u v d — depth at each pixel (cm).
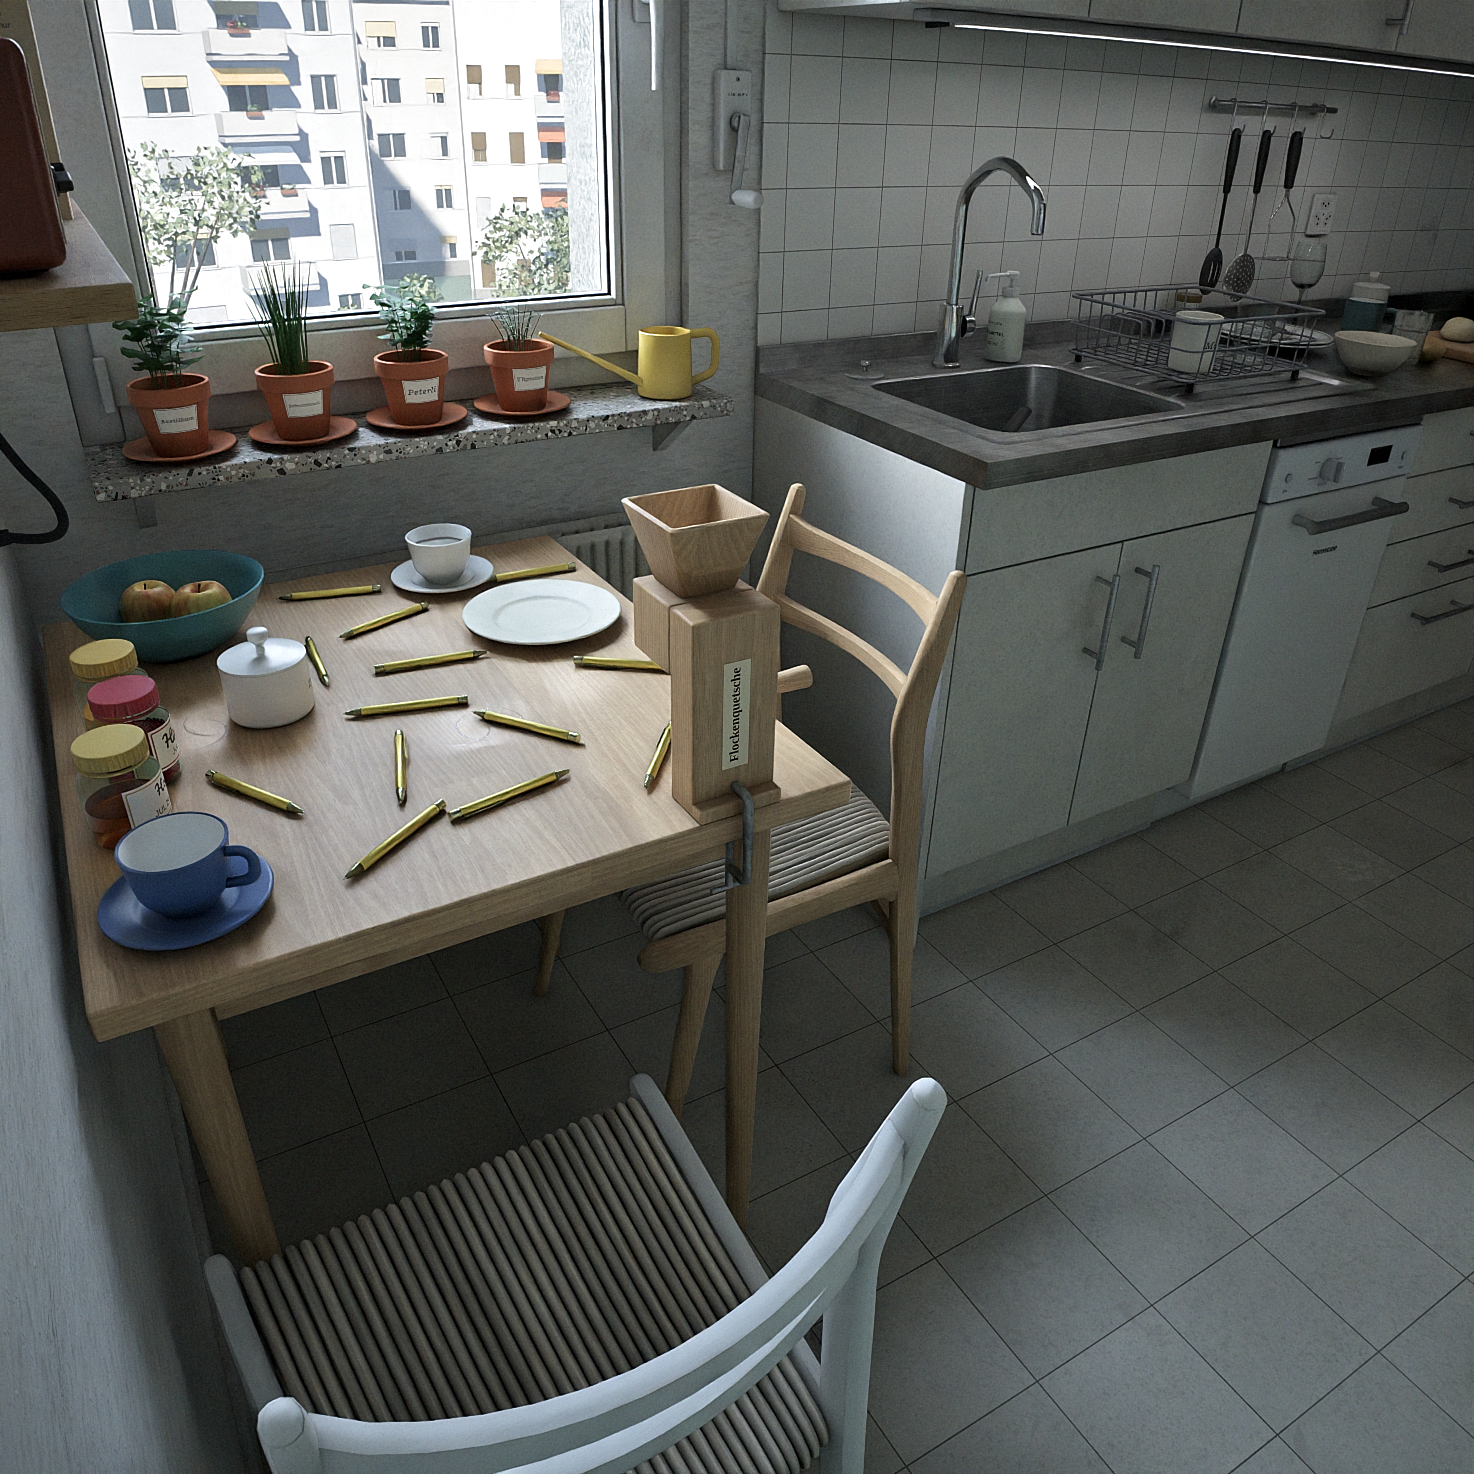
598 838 104.3
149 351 144.9
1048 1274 147.8
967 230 209.6
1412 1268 148.4
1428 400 204.4
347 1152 162.6
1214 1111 172.3
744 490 211.7
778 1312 61.3
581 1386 90.8
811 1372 93.0
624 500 102.4
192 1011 87.4
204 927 90.5
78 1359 56.7
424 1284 98.2
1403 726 280.3
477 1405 89.7
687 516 105.9
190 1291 118.2
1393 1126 169.7
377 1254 100.1
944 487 164.5
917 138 195.6
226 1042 180.5
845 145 189.4
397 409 162.5
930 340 215.6
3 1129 55.7
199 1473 84.8
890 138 193.0
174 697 126.0
